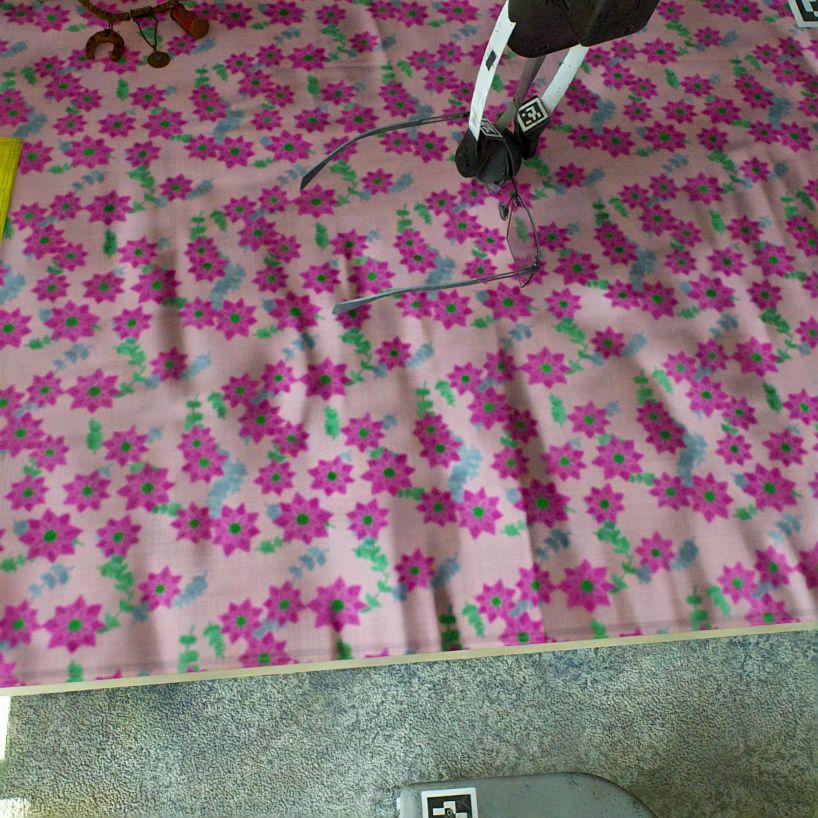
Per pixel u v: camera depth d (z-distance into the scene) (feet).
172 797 3.503
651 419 1.779
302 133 2.079
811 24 2.368
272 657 1.517
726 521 1.685
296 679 3.741
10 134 2.024
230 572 1.582
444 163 2.062
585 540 1.650
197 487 1.653
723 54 2.294
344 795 3.543
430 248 1.945
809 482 1.734
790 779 3.673
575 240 1.979
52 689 1.519
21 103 2.070
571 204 2.028
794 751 3.726
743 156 2.130
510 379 1.802
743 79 2.254
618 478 1.714
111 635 1.518
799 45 2.327
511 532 1.649
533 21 1.486
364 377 1.784
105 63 2.146
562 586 1.607
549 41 1.545
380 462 1.699
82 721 3.613
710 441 1.763
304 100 2.129
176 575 1.574
